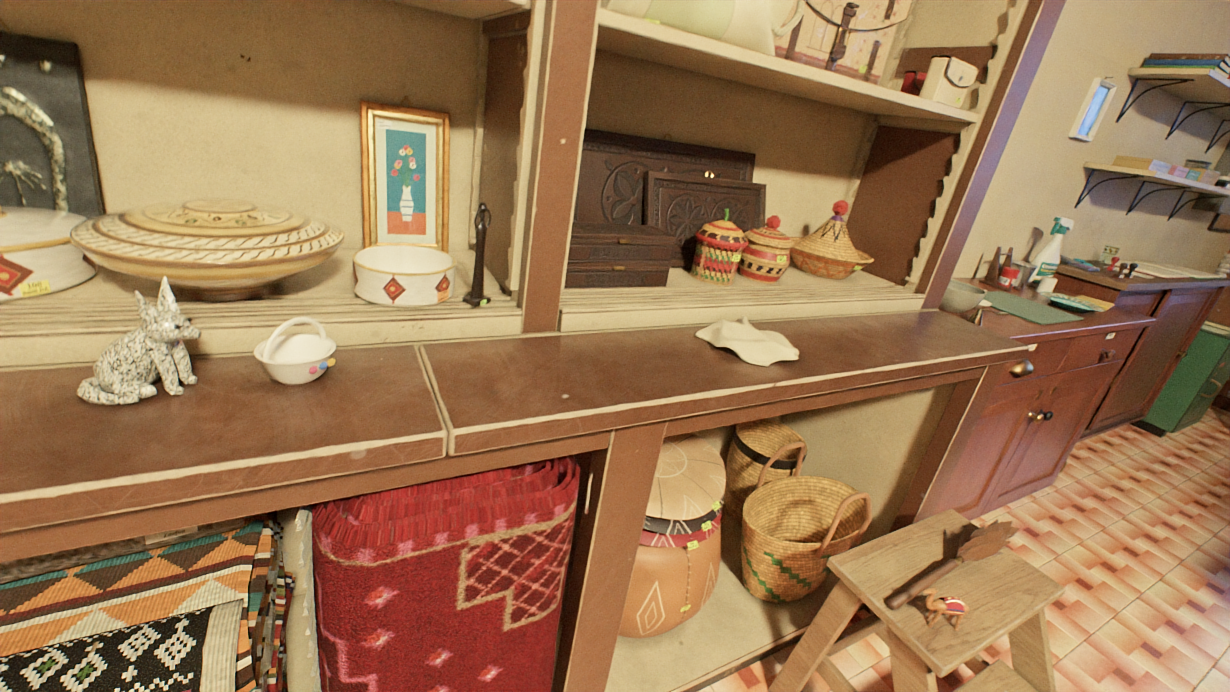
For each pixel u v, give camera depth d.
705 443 1.259
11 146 0.651
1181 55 1.839
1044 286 1.892
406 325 0.695
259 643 0.678
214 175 0.783
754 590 1.317
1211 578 1.823
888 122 1.328
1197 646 1.527
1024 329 1.391
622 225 0.976
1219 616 1.656
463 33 0.862
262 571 0.689
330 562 0.555
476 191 0.949
